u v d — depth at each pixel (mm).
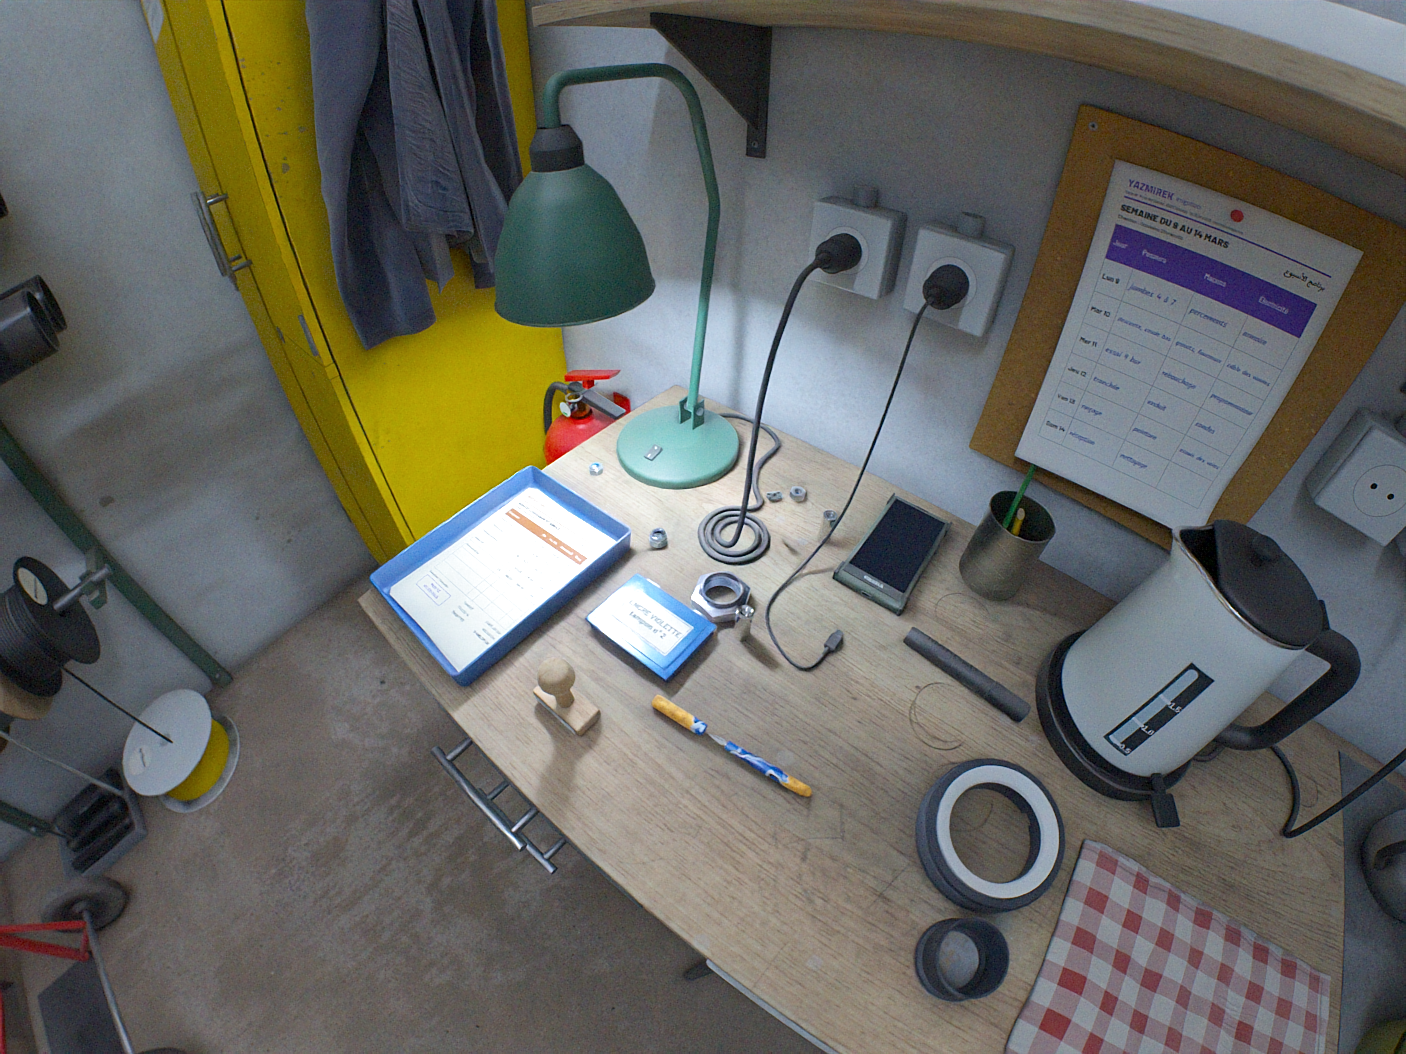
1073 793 374
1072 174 334
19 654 579
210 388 942
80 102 486
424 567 557
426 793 1070
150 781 882
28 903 687
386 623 510
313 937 814
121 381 773
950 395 545
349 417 689
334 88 391
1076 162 326
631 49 521
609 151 639
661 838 374
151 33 491
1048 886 304
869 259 475
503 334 839
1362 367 238
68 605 690
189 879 843
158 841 888
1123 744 344
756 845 369
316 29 358
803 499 639
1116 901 297
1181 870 308
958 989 277
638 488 653
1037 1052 231
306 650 1320
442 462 863
